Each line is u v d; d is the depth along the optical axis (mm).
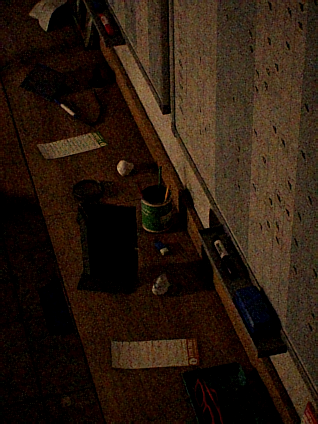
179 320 2317
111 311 2347
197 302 2364
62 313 3784
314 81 1554
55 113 3039
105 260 2357
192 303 2361
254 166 1931
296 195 1728
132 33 2811
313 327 1762
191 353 2231
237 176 2055
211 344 2254
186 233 2568
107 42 2900
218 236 2181
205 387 2112
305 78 1589
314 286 1721
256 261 2031
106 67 3252
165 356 2227
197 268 2459
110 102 3081
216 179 2218
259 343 1943
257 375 2171
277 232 1866
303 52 1577
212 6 2013
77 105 3072
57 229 2595
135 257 2371
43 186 2745
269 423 2070
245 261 2100
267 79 1767
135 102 2942
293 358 1895
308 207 1680
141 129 2920
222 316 2324
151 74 2668
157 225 2551
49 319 3760
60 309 3801
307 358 1826
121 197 2696
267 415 2087
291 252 1808
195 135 2329
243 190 2031
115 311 2347
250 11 1791
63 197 2703
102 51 3319
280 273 1892
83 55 3319
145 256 2501
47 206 2673
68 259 2499
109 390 2153
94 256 2356
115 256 2344
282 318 1930
